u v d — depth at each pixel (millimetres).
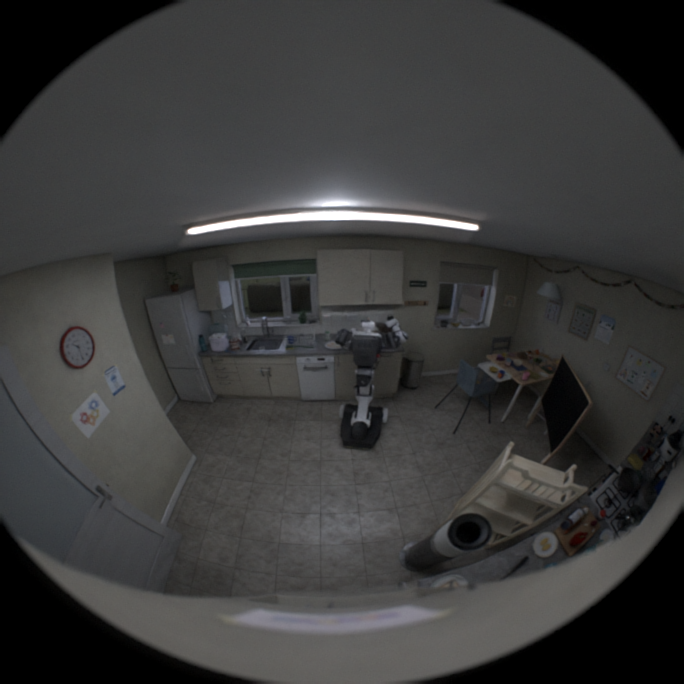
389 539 1125
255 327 3055
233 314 2983
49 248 322
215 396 2914
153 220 607
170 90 71
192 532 1001
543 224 624
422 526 1202
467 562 744
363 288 2591
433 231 1662
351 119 205
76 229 330
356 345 1854
